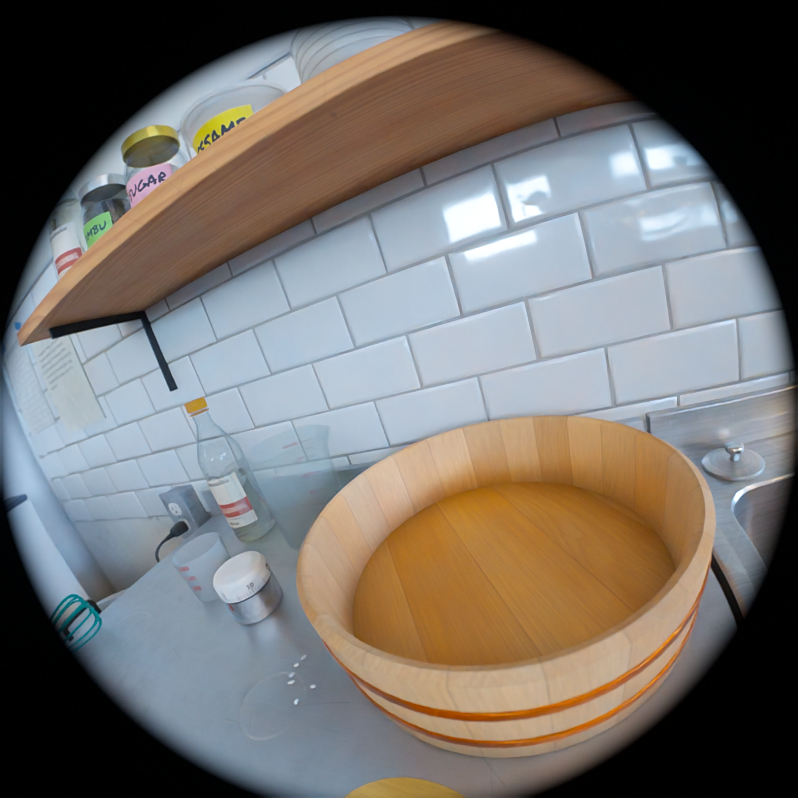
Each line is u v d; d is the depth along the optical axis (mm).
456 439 444
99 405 693
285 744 224
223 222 344
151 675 316
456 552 353
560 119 316
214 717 257
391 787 178
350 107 220
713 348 351
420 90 222
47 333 430
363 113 233
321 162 291
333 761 206
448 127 293
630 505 325
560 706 147
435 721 174
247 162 248
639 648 143
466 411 465
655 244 334
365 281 442
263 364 532
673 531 253
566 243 361
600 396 409
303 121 220
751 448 349
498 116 293
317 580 274
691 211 310
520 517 372
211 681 297
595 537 308
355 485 392
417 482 443
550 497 387
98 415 705
